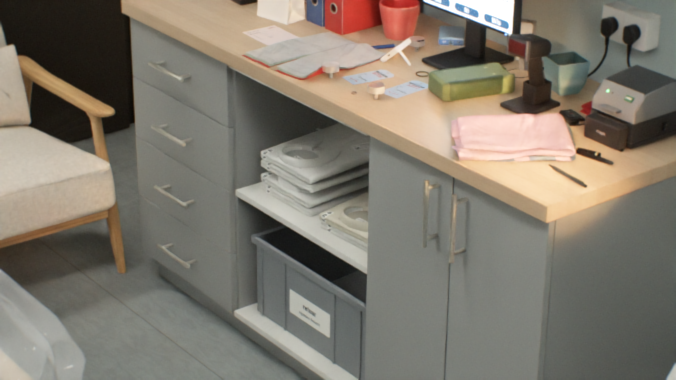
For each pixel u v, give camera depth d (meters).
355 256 3.879
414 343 3.719
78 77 5.691
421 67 3.928
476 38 3.931
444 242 3.524
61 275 4.820
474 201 3.400
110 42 5.719
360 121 3.632
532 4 3.967
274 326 4.309
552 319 3.340
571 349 3.421
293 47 4.037
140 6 4.360
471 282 3.481
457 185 3.433
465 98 3.718
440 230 3.524
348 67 3.904
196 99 4.256
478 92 3.722
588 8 3.812
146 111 4.504
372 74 3.877
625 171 3.347
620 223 3.374
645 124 3.449
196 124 4.291
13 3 5.429
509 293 3.383
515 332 3.401
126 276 4.818
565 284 3.326
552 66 3.723
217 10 4.333
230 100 4.133
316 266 4.468
